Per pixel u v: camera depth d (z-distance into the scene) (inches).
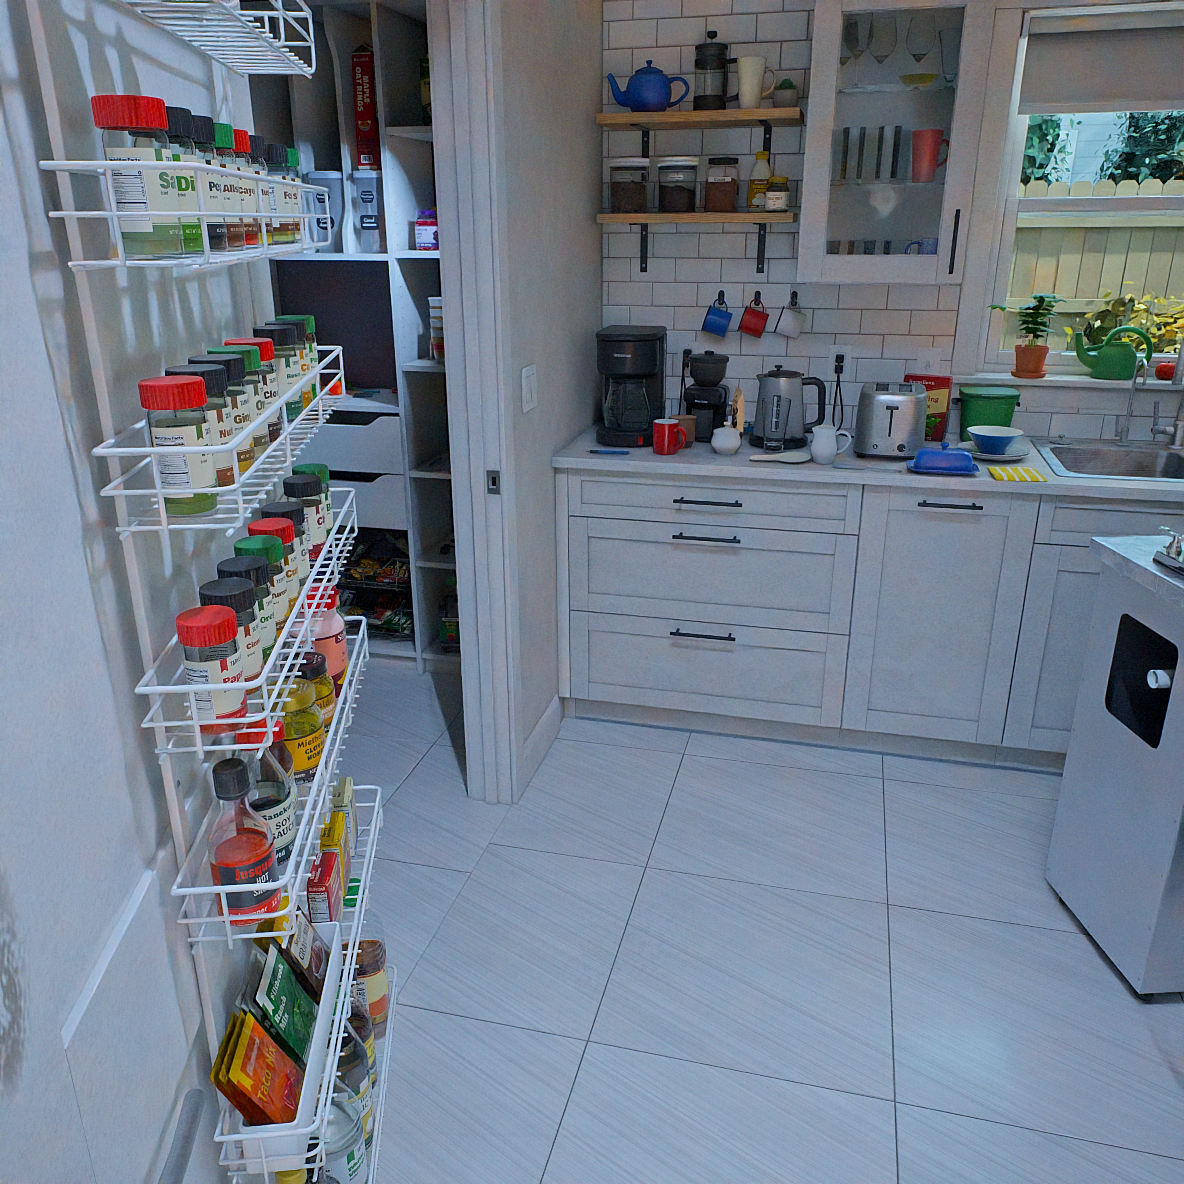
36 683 26.16
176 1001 35.07
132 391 33.93
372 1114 54.96
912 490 109.11
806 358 130.00
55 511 27.66
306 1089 39.87
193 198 30.03
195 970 37.27
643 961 89.28
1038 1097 75.50
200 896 38.18
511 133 94.91
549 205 108.18
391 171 122.64
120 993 30.11
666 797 114.48
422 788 116.52
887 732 119.40
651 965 88.80
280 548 39.63
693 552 118.16
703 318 131.53
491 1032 81.59
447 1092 76.04
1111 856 86.30
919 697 117.24
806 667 119.50
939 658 115.05
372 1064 58.20
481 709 109.67
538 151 103.08
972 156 106.61
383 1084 59.28
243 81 50.17
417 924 94.08
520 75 95.99
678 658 123.32
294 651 36.61
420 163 130.38
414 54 126.13
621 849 105.08
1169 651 89.83
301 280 144.13
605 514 118.99
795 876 100.68
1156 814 79.95
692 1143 71.77
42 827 26.21
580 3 113.10
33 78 27.41
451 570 152.79
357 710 135.11
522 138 98.02
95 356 29.41
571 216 116.66
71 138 27.98
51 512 27.41
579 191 119.04
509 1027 82.08
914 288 123.98
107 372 29.89
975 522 108.89
